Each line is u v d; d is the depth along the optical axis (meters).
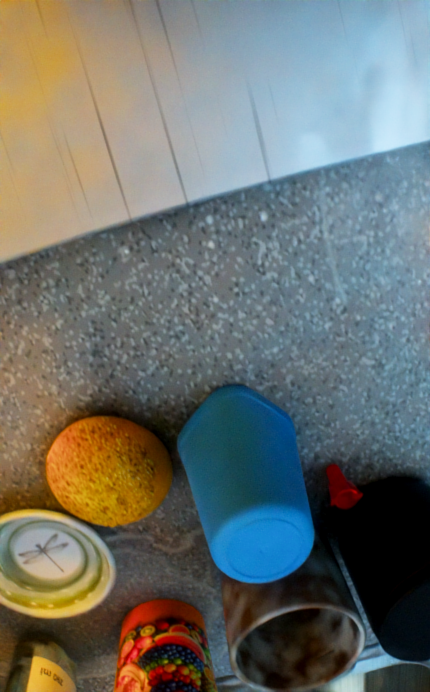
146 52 0.237
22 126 0.244
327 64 0.246
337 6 0.236
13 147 0.247
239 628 0.274
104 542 0.329
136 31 0.233
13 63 0.233
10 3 0.223
